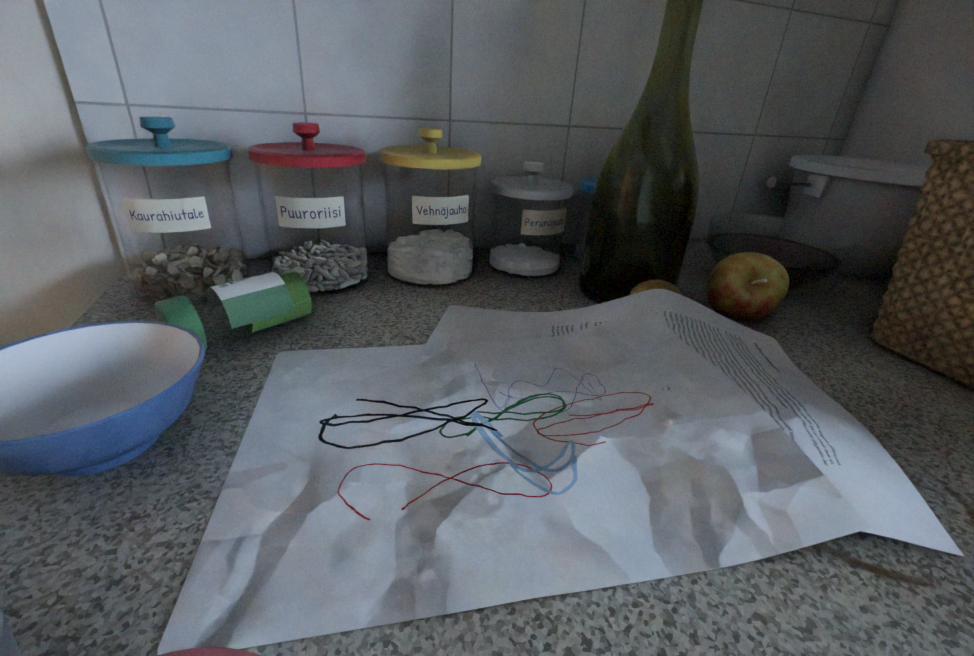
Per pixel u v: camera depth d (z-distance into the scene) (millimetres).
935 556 213
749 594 191
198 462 237
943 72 600
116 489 219
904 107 643
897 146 655
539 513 220
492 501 224
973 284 339
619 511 223
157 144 374
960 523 232
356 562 192
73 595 173
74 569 182
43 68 390
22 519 201
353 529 206
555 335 383
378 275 488
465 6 466
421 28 462
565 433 270
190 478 227
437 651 164
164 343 273
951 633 181
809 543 208
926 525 223
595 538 209
